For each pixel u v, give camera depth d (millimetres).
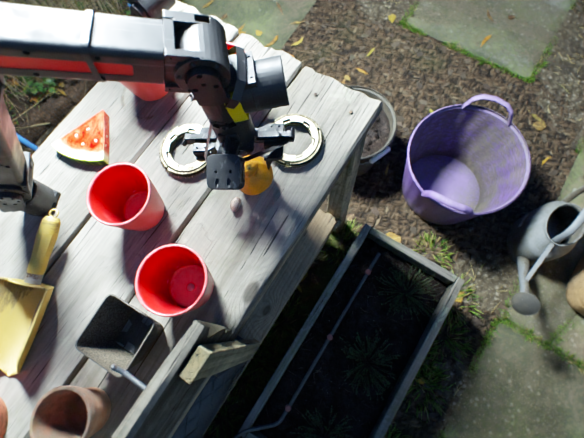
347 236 1475
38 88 1546
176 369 424
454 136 1441
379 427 1040
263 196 689
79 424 589
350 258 1188
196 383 551
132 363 552
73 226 700
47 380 619
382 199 1522
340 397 1121
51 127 1753
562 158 1516
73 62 370
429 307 1183
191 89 415
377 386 1091
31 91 1642
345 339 1172
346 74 1717
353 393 1121
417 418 1274
